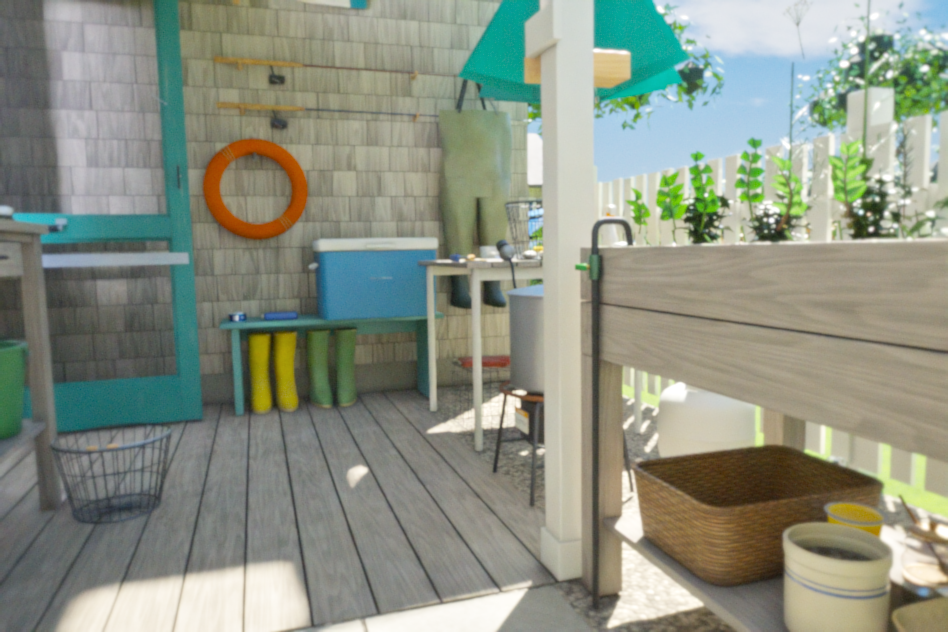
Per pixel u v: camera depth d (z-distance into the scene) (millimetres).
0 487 2364
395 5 3718
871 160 1011
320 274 3332
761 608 1135
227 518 2044
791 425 1661
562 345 1575
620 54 1655
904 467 2071
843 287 847
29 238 2034
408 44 3757
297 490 2273
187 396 3210
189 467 2544
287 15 3558
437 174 3868
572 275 1567
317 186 3678
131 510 2125
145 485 2354
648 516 1378
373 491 2250
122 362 3124
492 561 1727
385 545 1834
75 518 2056
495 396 3690
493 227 3828
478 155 3733
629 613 1475
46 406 2111
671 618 1453
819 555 1085
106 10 2985
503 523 1978
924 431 752
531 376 2122
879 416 806
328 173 3689
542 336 2090
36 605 1554
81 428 3074
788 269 932
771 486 1537
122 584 1670
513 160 3995
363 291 3376
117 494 2271
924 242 741
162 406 3178
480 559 1739
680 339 1179
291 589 1604
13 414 1927
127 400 3126
